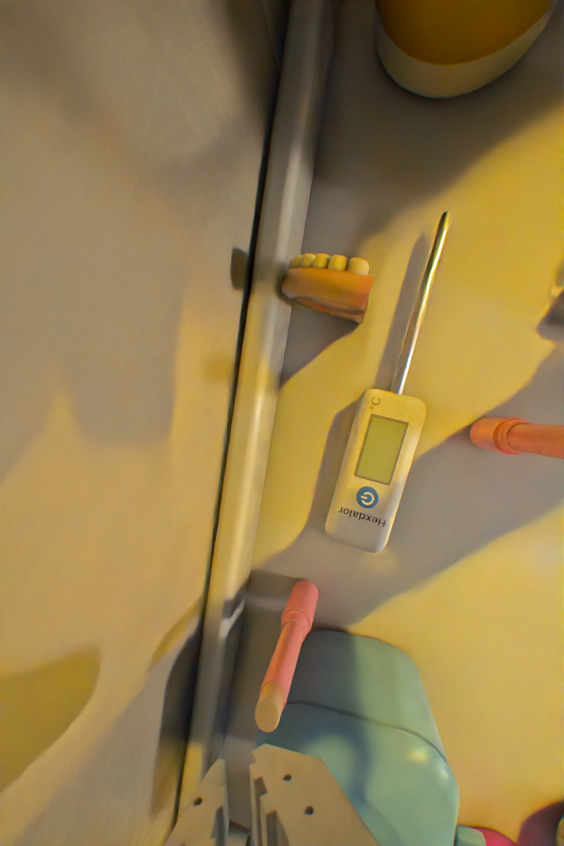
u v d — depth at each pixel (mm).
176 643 158
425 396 171
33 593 75
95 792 115
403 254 166
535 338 156
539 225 151
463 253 159
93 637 98
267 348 154
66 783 99
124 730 126
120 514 99
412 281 166
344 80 163
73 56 61
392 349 172
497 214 154
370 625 192
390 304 170
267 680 126
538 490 163
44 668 82
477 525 172
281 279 140
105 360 82
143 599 121
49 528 76
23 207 58
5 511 65
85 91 64
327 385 182
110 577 100
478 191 155
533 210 151
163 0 78
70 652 90
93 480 86
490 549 171
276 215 145
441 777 121
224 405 158
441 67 136
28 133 56
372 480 165
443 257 162
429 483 175
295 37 135
